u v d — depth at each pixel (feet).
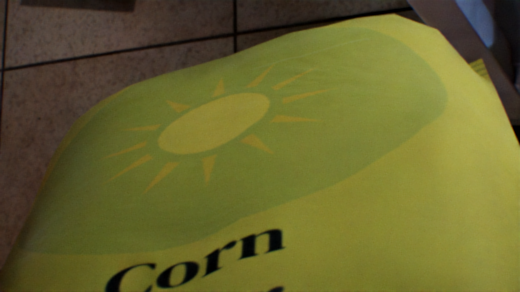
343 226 0.434
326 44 0.607
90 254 0.482
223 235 0.457
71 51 4.913
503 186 0.487
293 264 0.416
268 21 4.575
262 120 0.541
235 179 0.496
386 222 0.427
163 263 0.457
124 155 0.563
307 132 0.518
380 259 0.402
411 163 0.471
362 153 0.488
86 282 0.461
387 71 0.561
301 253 0.422
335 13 4.469
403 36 0.605
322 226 0.438
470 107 0.552
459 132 0.506
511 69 3.408
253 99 0.568
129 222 0.497
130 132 0.589
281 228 0.444
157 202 0.506
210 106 0.582
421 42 0.606
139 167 0.542
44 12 5.017
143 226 0.490
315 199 0.460
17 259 0.519
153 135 0.573
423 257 0.396
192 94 0.610
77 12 4.947
